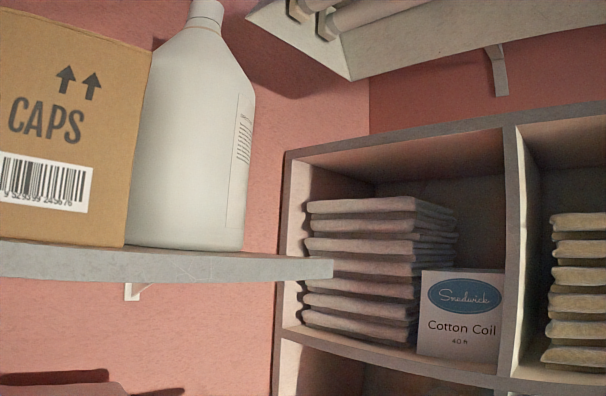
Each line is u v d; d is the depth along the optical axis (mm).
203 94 317
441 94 783
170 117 304
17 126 176
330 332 594
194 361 502
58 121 195
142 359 441
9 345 310
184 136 305
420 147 527
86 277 173
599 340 321
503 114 405
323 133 770
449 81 772
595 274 327
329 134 785
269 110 654
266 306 621
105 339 405
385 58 525
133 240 288
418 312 519
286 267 289
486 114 703
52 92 192
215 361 530
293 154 653
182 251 278
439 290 466
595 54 544
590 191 533
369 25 521
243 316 581
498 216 653
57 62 193
